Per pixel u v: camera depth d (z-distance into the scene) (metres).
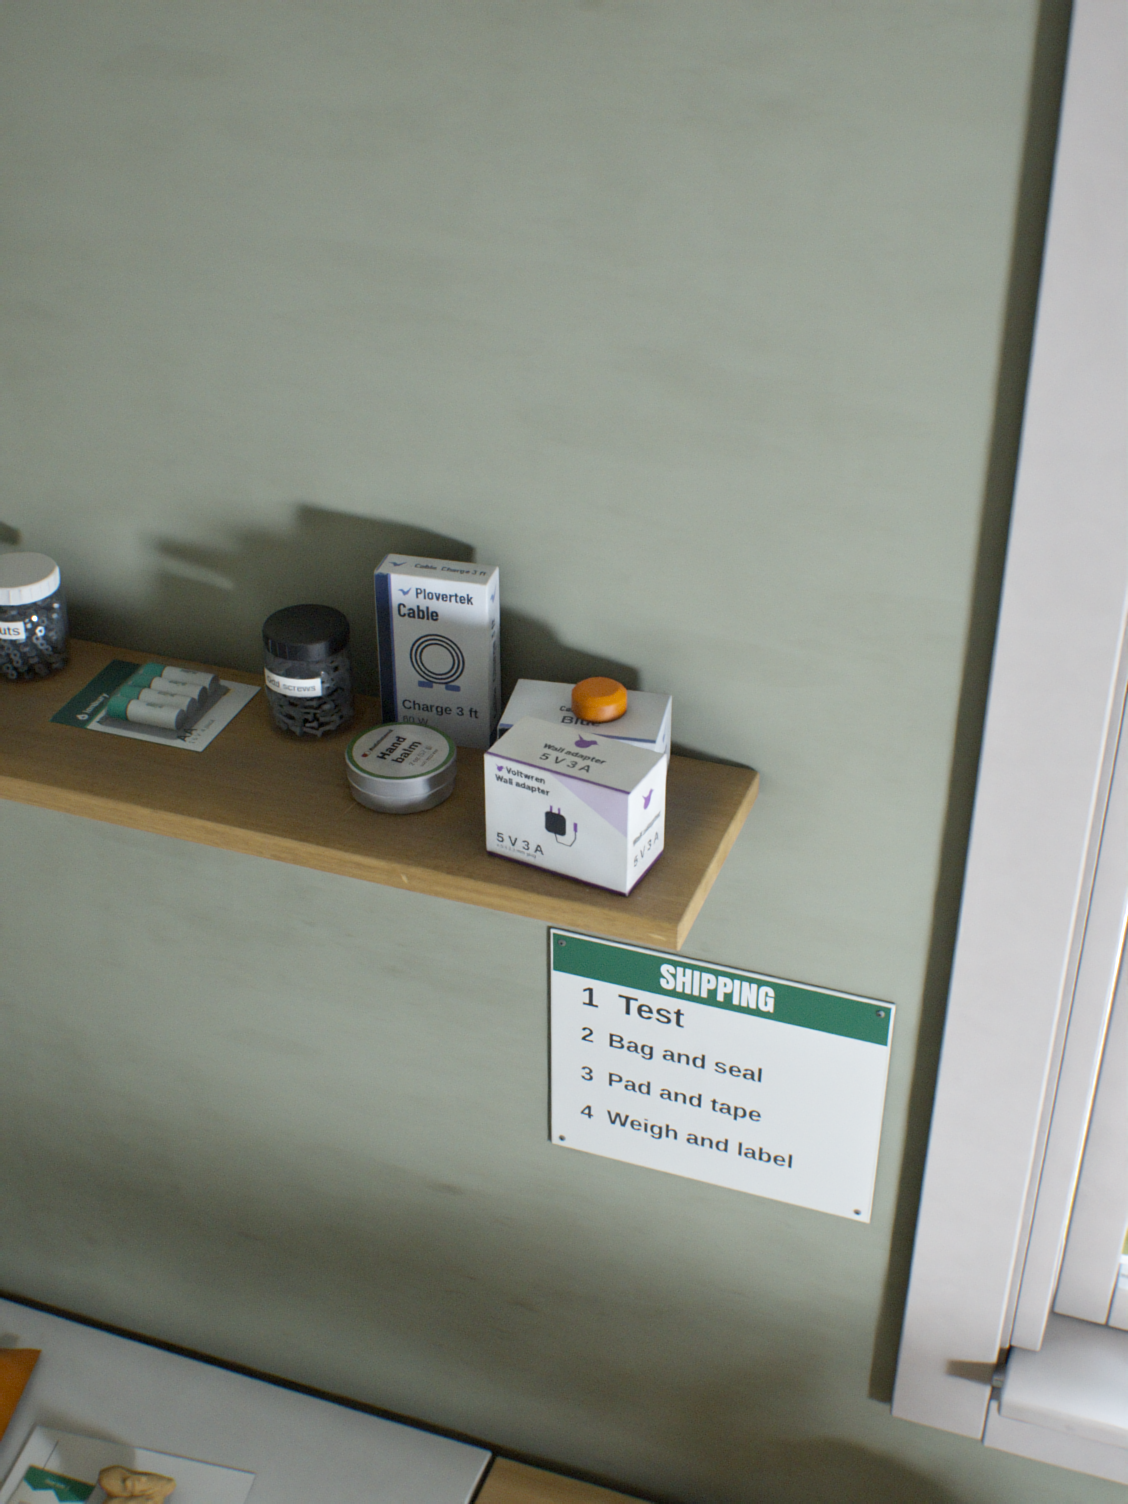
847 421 1.122
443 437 1.218
